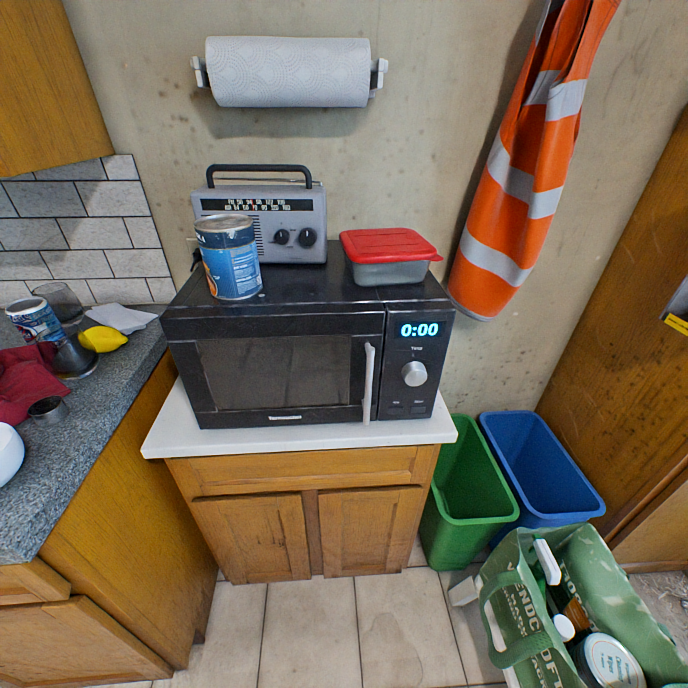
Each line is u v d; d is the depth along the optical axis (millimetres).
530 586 732
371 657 1005
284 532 865
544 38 611
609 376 952
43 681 829
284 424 640
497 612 894
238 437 638
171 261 866
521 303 1010
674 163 761
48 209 769
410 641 1035
